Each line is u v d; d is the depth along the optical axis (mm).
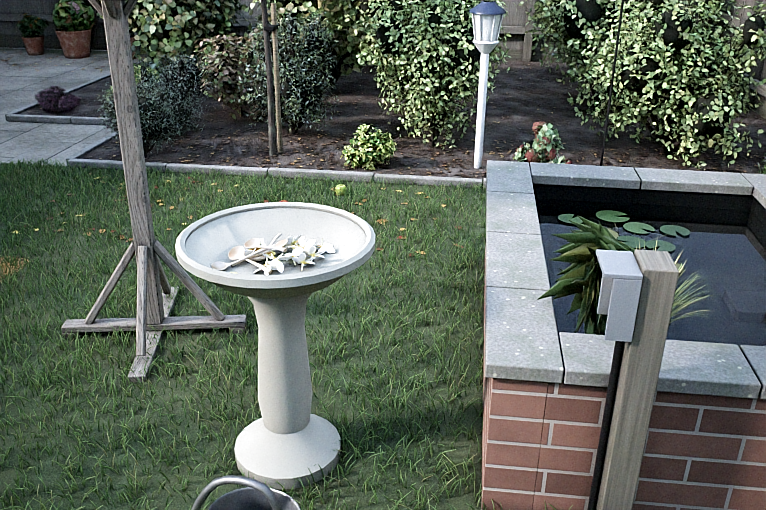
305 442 2013
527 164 3138
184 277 2626
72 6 7870
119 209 3869
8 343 2552
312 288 1699
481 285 3106
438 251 3422
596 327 1966
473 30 4185
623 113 4648
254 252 1824
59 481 1987
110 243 3431
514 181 2928
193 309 2883
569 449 1802
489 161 3170
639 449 1610
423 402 2342
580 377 1692
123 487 1970
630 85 4566
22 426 2201
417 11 4672
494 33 4144
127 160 2420
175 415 2263
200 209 3847
